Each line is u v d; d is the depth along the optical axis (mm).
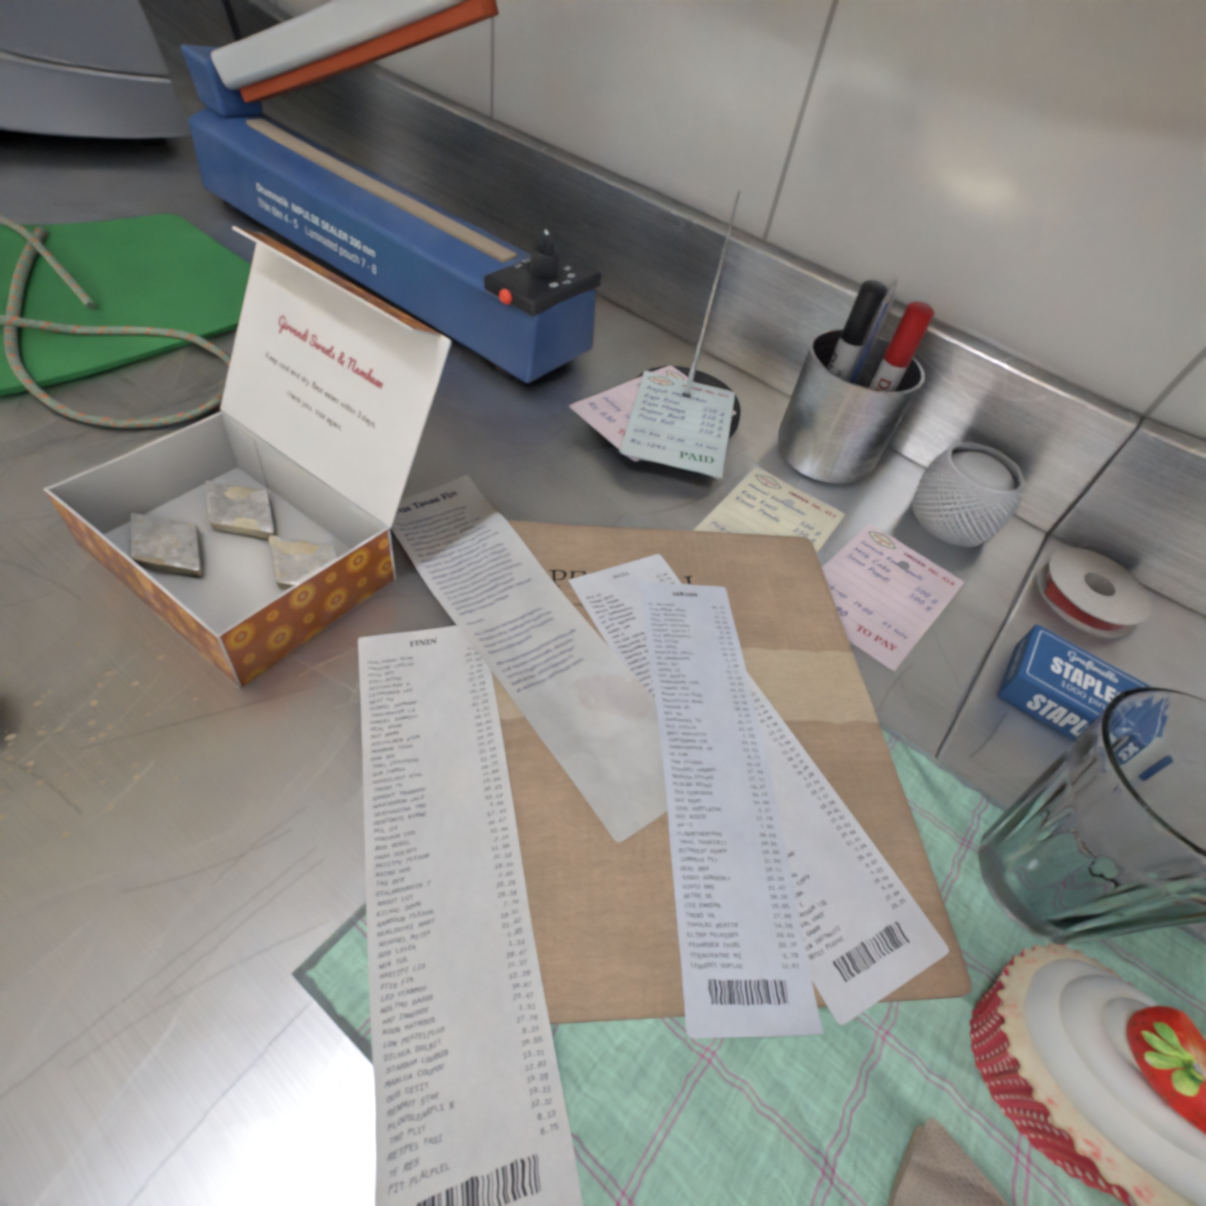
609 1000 282
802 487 529
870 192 498
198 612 377
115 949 274
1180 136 403
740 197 557
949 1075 287
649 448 507
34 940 274
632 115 575
